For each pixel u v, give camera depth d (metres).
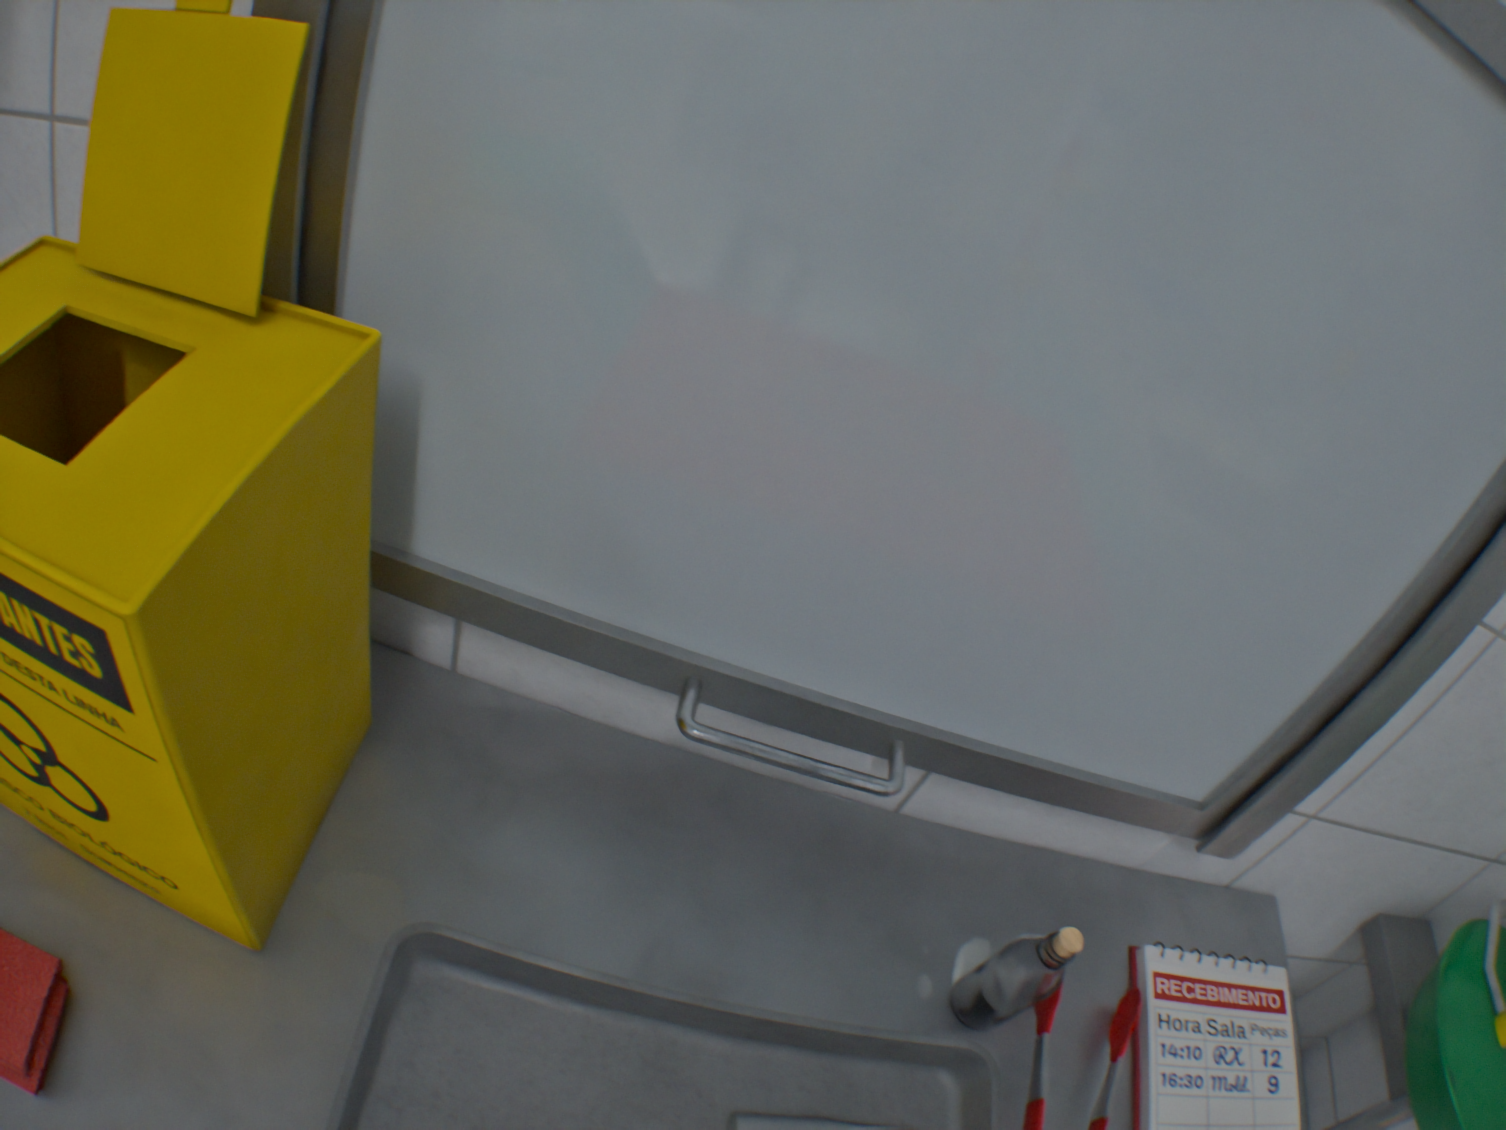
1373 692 0.397
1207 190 0.280
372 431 0.348
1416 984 0.543
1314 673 0.418
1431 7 0.199
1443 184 0.248
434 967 0.393
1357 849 0.542
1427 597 0.363
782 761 0.452
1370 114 0.241
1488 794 0.486
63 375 0.356
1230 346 0.317
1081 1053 0.452
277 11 0.265
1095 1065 0.446
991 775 0.493
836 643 0.454
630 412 0.385
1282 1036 0.469
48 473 0.221
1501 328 0.275
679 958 0.443
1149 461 0.358
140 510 0.226
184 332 0.292
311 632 0.346
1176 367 0.329
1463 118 0.227
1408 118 0.237
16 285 0.280
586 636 0.467
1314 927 0.623
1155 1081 0.430
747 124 0.298
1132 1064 0.451
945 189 0.302
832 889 0.503
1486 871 0.554
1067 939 0.399
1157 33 0.247
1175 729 0.460
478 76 0.296
